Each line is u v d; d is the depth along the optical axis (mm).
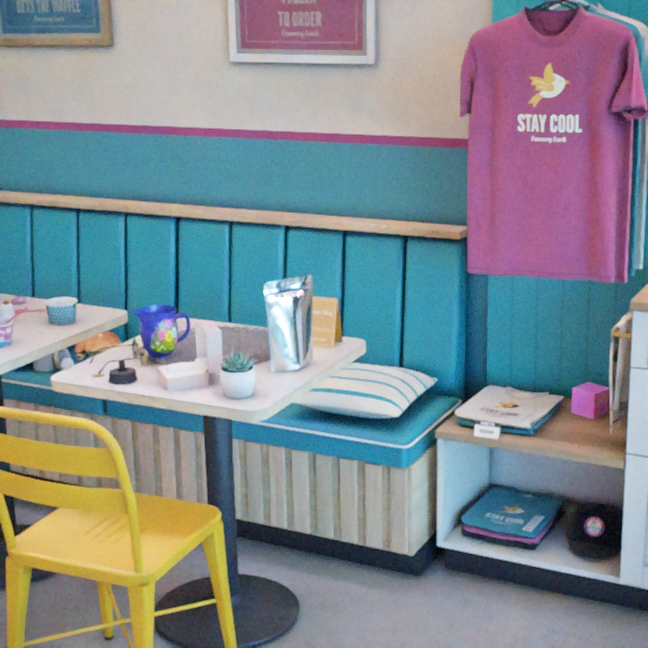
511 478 3823
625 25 3086
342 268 3848
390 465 3403
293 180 3943
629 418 3140
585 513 3458
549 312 3618
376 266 3773
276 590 3435
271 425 3550
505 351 3717
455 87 3605
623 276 3180
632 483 3182
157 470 3845
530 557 3415
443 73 3611
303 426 3513
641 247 3318
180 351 3186
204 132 4055
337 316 3237
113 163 4264
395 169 3764
